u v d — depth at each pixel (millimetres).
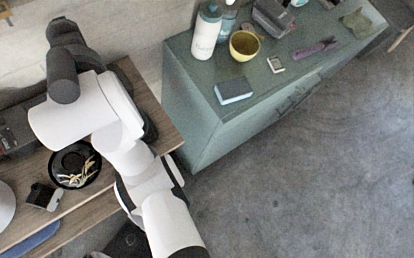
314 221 1706
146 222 513
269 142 1840
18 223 664
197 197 1631
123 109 367
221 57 940
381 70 2255
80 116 347
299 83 1058
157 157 545
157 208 515
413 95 2223
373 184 1871
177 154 1666
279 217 1676
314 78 1188
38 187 639
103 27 717
